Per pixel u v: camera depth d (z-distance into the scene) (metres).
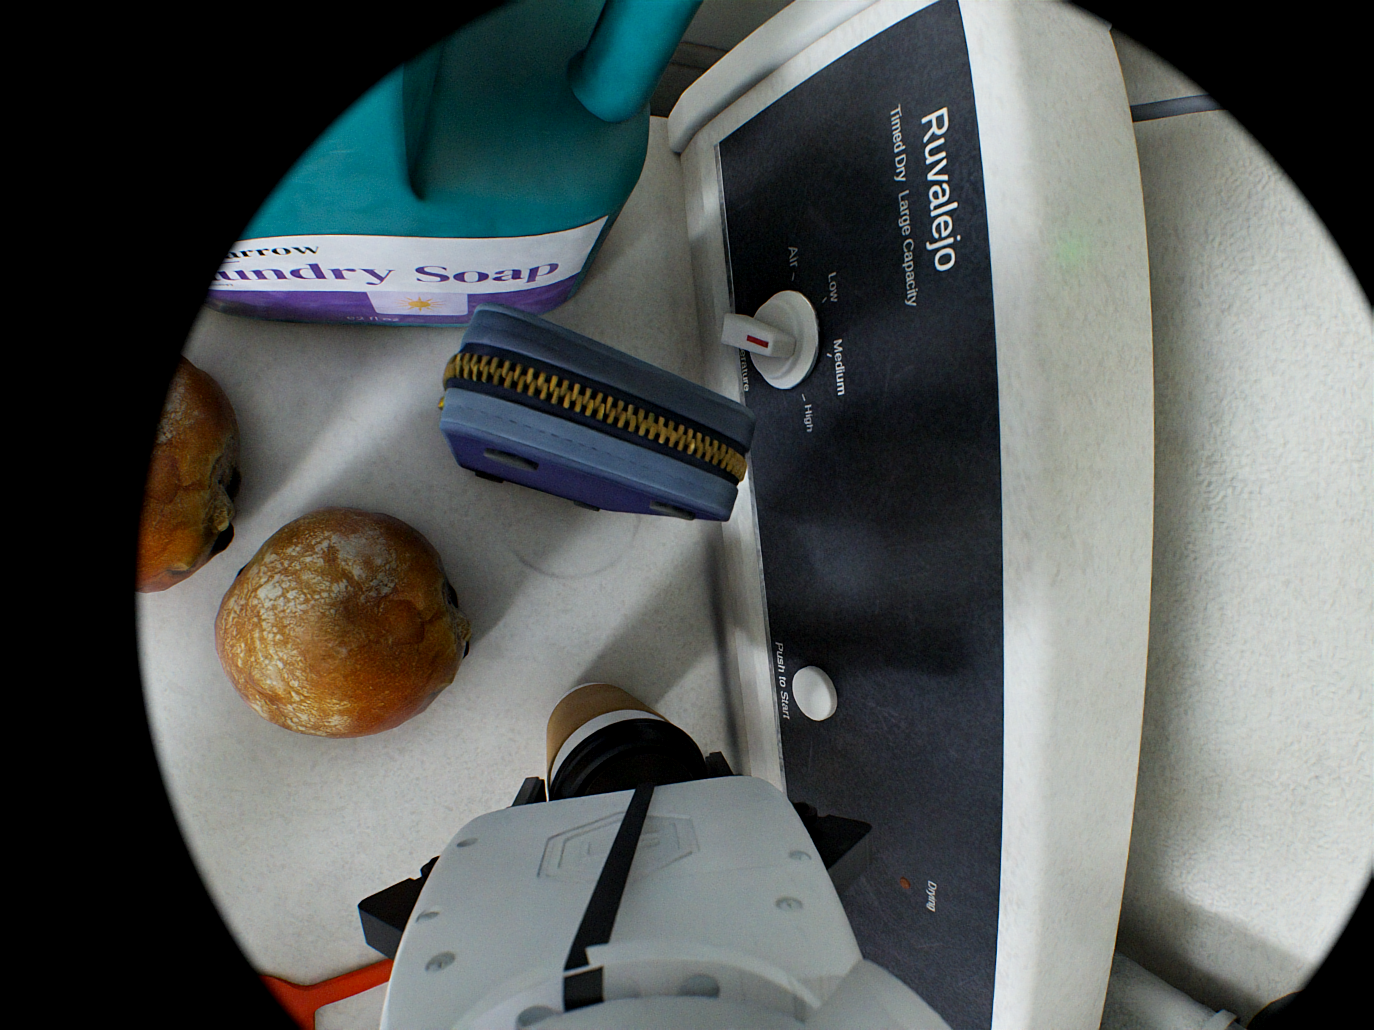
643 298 0.291
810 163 0.221
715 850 0.132
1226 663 0.320
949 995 0.267
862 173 0.205
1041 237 0.172
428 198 0.133
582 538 0.295
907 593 0.235
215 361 0.202
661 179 0.285
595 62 0.140
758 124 0.235
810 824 0.194
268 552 0.194
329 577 0.196
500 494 0.272
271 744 0.235
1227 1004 0.335
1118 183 0.189
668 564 0.320
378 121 0.093
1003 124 0.165
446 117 0.127
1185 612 0.339
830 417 0.245
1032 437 0.186
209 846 0.221
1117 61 0.184
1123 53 0.278
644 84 0.146
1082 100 0.174
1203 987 0.353
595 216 0.173
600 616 0.305
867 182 0.204
